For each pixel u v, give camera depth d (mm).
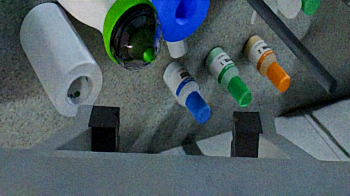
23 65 656
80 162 204
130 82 748
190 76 761
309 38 909
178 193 195
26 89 669
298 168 209
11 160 203
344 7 927
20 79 660
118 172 201
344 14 934
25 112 680
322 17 907
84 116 250
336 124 964
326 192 200
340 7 922
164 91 786
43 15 627
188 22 655
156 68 763
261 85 889
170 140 827
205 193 196
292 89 934
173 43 693
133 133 784
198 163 208
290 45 455
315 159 232
